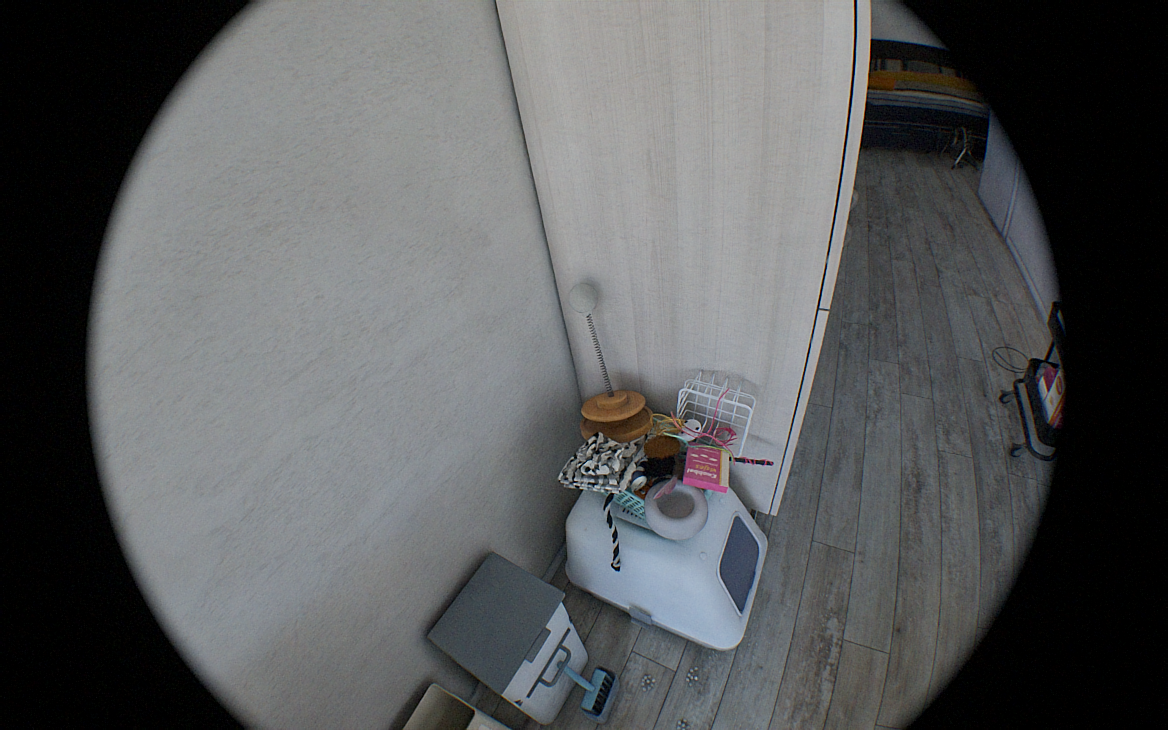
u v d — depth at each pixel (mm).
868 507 1307
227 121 393
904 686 896
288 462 538
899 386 1673
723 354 906
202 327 421
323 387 566
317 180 499
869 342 1910
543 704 916
